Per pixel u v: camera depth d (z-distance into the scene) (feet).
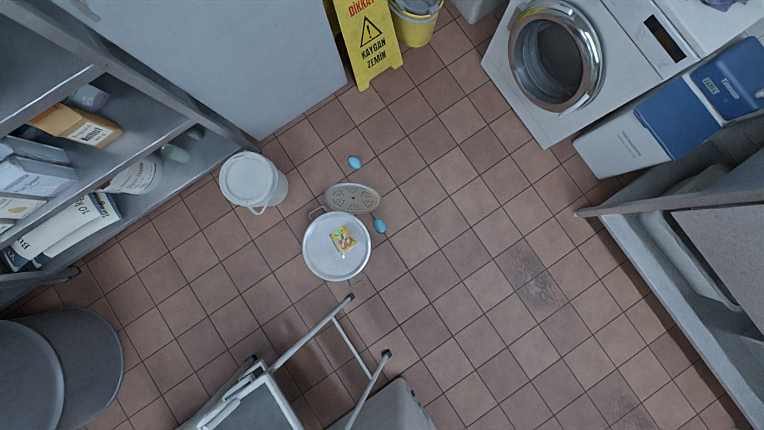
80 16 2.224
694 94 3.749
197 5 2.647
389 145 5.183
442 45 5.330
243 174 4.427
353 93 5.266
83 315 4.806
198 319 4.956
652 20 2.569
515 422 4.786
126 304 4.984
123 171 3.968
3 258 4.571
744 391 4.181
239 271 5.017
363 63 4.769
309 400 4.836
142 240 5.072
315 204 5.104
